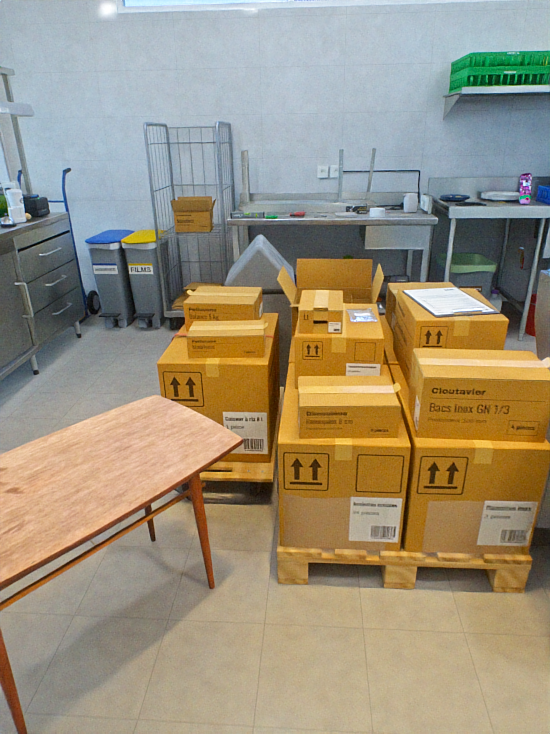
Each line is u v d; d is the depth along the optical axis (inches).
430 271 164.88
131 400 114.86
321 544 65.00
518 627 60.98
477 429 58.36
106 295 153.59
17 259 115.96
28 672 56.74
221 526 77.46
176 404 67.96
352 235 161.72
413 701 53.23
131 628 61.62
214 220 162.48
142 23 141.49
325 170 153.60
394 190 155.38
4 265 112.65
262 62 143.56
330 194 155.53
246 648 59.00
